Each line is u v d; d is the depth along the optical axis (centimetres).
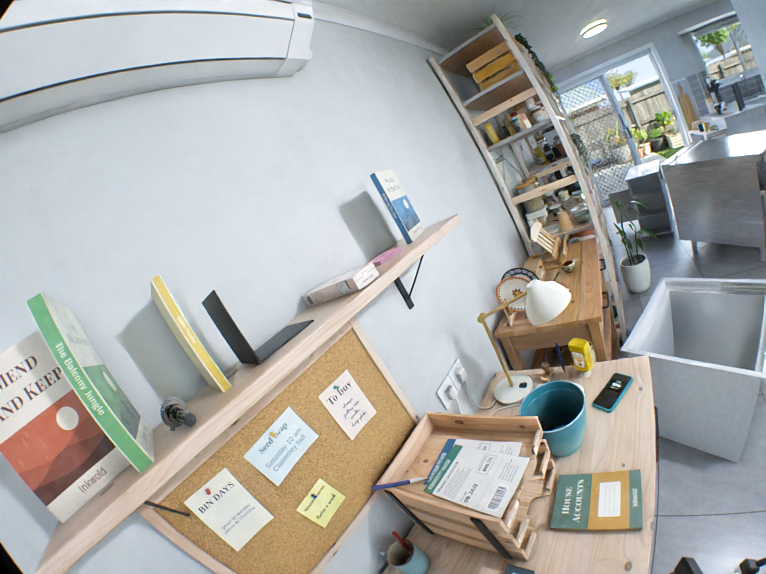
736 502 50.8
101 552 22.2
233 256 55.3
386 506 65.6
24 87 20.0
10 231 24.0
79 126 33.5
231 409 31.0
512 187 198.3
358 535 57.4
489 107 199.5
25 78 19.3
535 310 74.6
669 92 274.6
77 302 32.0
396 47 130.3
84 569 18.8
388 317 82.7
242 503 42.1
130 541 26.5
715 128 214.9
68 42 22.1
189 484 37.1
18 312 24.0
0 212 22.5
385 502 65.8
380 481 61.3
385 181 73.3
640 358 76.3
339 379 65.4
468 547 54.6
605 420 66.6
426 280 98.9
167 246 45.7
